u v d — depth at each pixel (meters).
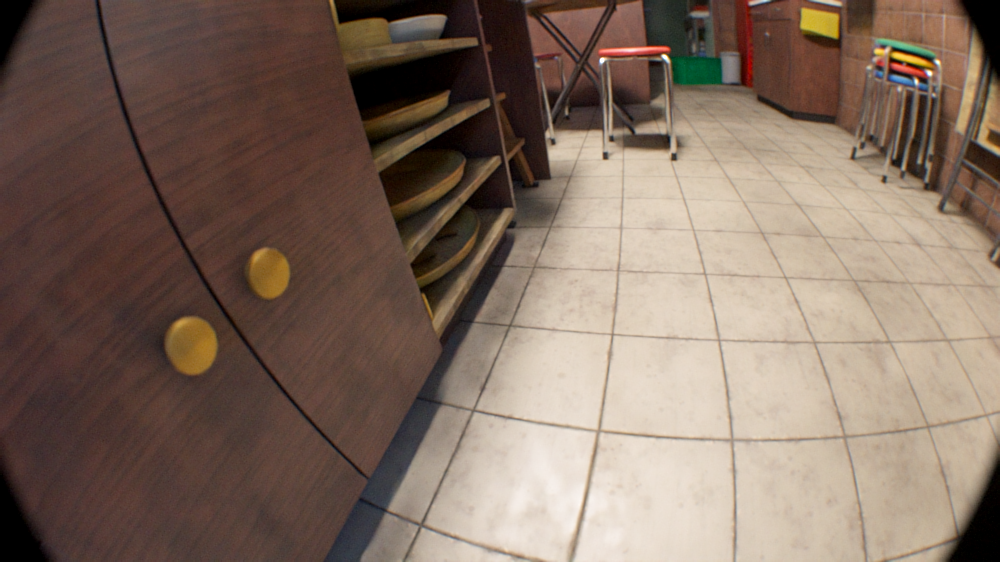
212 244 0.208
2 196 0.059
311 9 0.258
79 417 0.103
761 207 0.875
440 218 0.585
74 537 0.070
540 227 0.998
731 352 0.514
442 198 0.655
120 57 0.114
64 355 0.100
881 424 0.300
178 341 0.164
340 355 0.342
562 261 0.838
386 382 0.415
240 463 0.218
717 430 0.412
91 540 0.082
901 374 0.339
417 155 0.863
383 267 0.407
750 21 2.487
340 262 0.341
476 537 0.366
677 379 0.503
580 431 0.471
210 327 0.188
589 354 0.589
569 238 0.919
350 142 0.340
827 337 0.466
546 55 1.967
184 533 0.153
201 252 0.200
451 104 0.783
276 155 0.257
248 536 0.207
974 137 0.410
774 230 0.768
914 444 0.243
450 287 0.661
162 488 0.148
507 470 0.441
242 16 0.194
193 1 0.150
